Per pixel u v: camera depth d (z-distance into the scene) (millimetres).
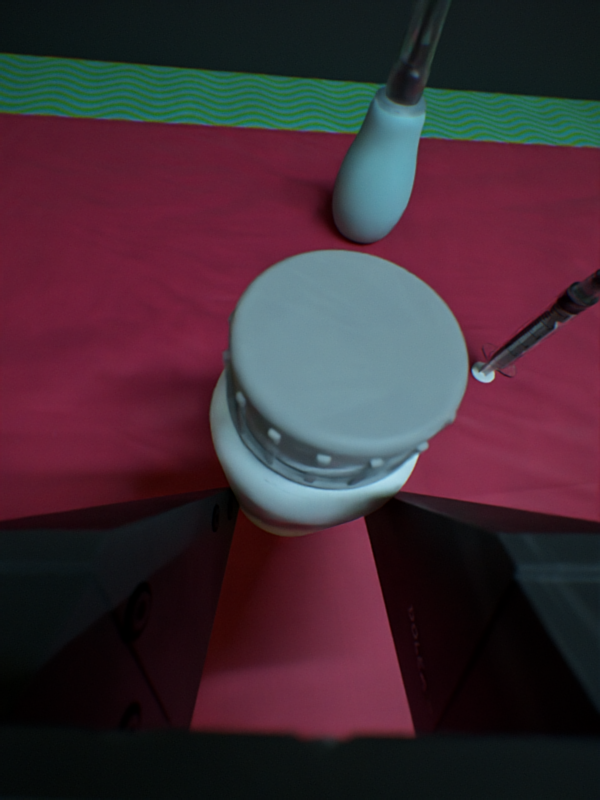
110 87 315
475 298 248
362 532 170
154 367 197
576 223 300
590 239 292
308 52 342
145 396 189
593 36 354
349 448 51
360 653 149
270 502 78
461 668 52
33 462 168
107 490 166
